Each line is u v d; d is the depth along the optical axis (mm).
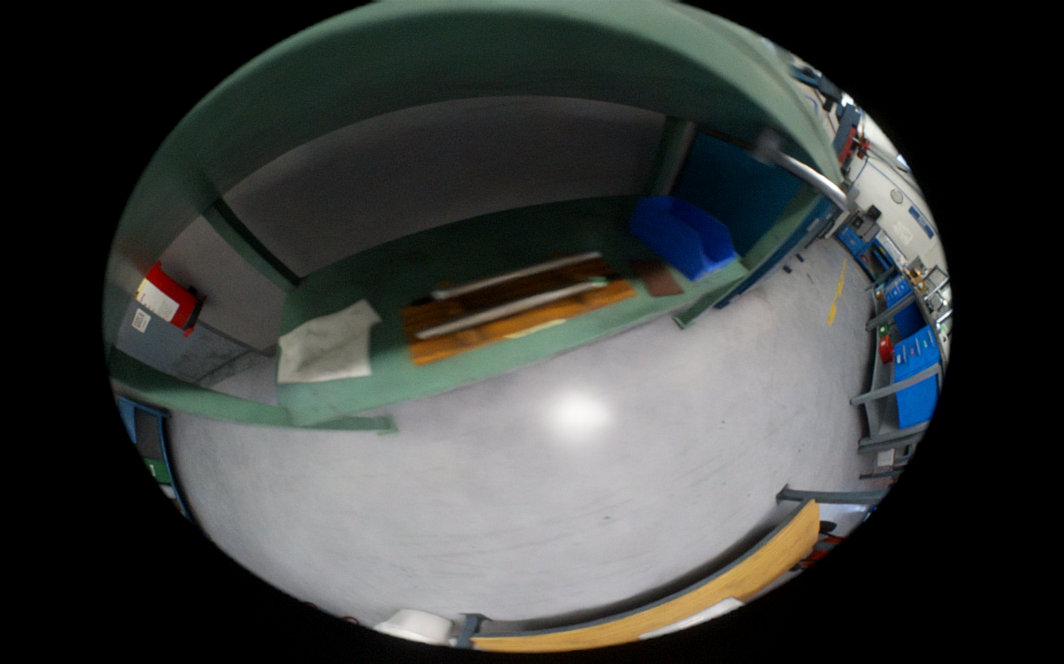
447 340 357
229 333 484
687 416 630
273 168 216
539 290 410
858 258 1408
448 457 582
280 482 388
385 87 52
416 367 342
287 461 469
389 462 553
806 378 627
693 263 408
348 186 381
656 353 774
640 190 743
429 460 572
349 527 342
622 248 495
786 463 406
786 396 601
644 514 430
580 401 689
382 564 236
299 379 315
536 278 426
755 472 434
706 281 441
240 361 714
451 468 560
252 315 513
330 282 458
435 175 464
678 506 426
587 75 66
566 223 550
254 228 306
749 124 70
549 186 623
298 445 529
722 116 89
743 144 332
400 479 520
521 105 333
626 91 109
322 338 363
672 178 708
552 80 96
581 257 395
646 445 588
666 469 527
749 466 460
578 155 531
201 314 326
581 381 728
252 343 608
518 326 370
